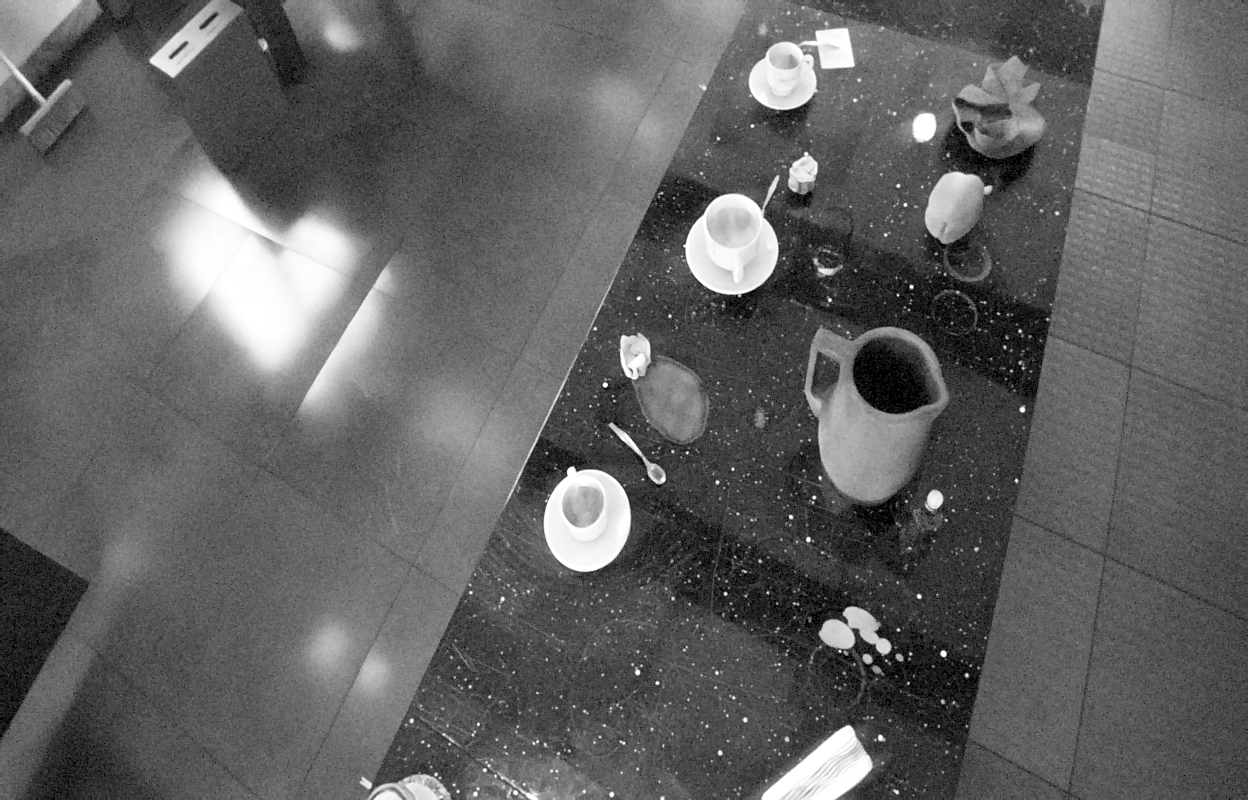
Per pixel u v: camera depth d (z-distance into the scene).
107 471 2.256
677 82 2.659
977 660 0.827
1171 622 1.671
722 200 1.080
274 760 1.809
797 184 1.140
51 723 1.923
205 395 2.331
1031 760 1.592
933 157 1.149
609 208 2.440
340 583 1.992
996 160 1.131
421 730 0.876
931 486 0.922
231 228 2.646
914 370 0.837
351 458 2.157
